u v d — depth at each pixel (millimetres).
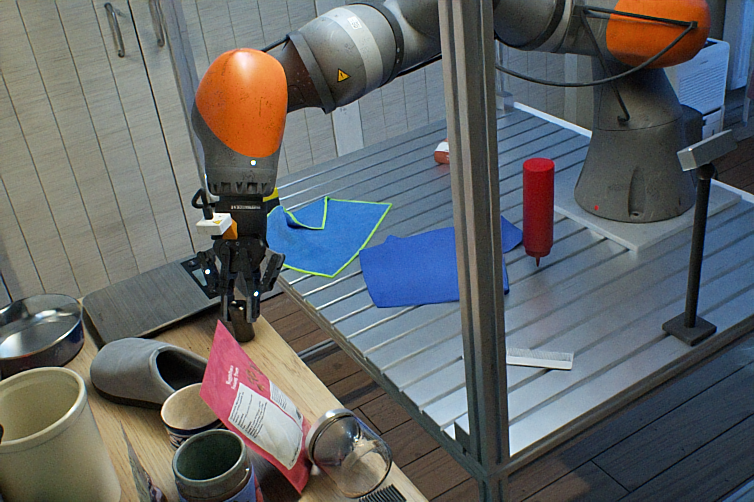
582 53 1454
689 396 2234
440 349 1367
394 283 1546
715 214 1630
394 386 1311
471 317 1024
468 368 1066
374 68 1242
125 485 999
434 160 1983
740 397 2209
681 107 1675
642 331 1348
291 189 1936
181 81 1736
